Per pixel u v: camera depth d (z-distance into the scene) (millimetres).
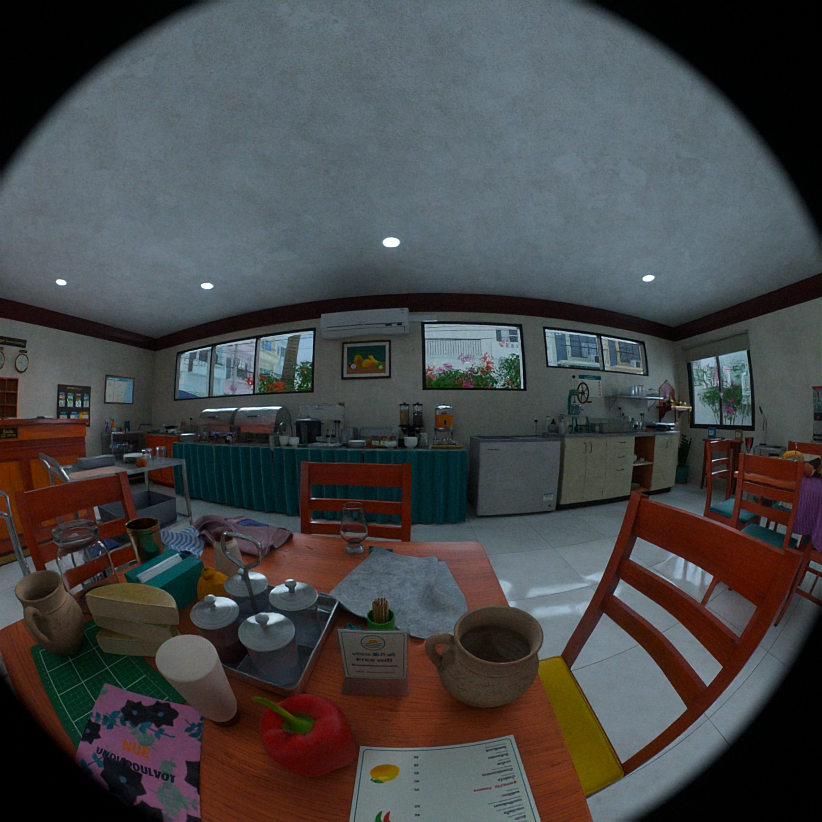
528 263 2177
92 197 485
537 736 102
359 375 3284
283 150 902
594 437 2443
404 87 545
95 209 599
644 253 1409
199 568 335
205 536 508
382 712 165
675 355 2758
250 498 2698
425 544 602
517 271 2371
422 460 2496
